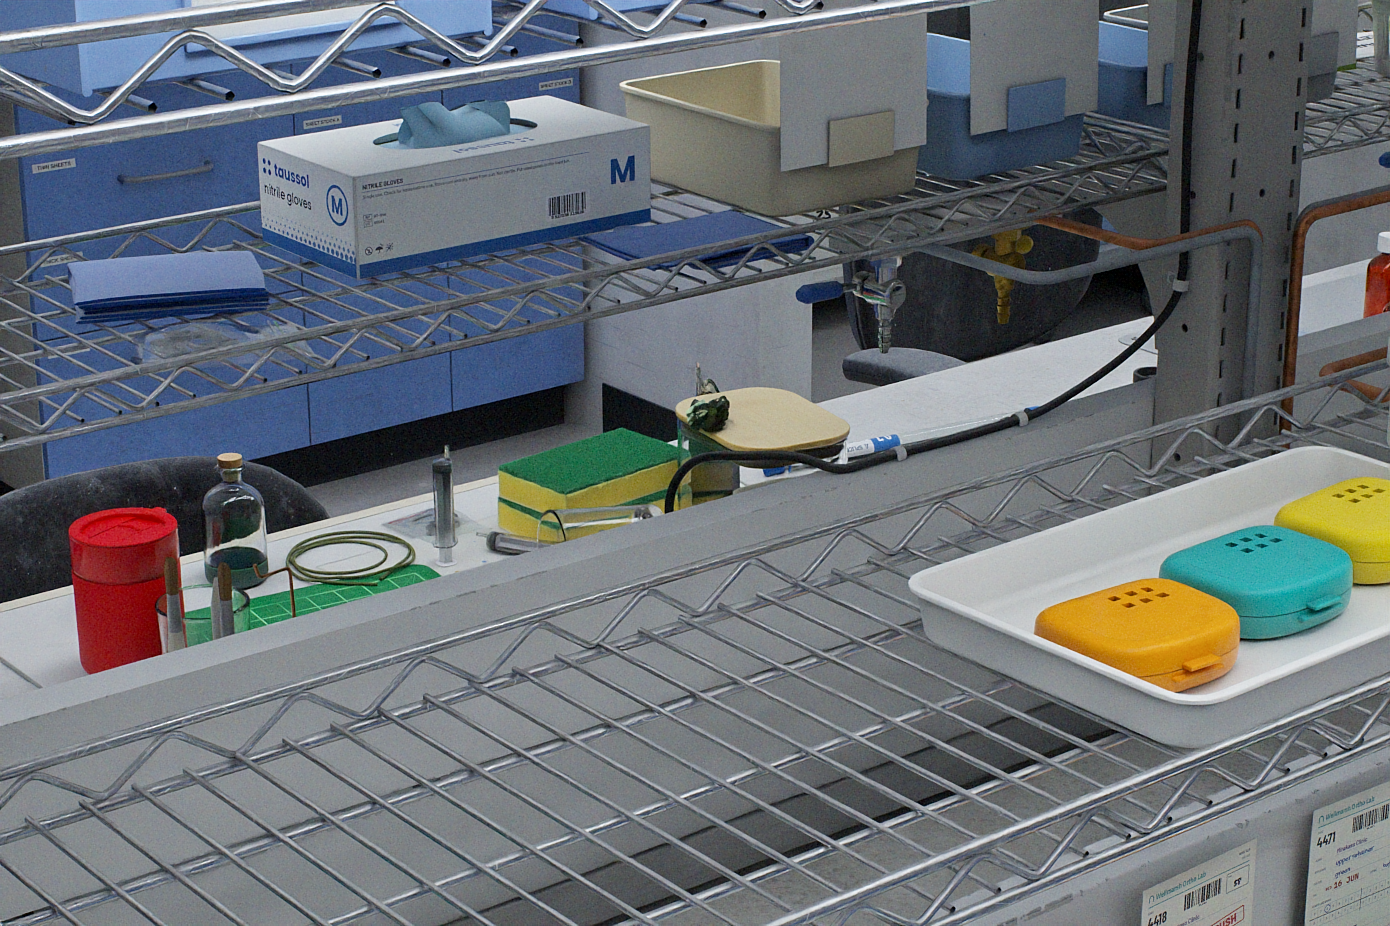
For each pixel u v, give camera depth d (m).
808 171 1.989
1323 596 1.282
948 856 1.036
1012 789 2.039
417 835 1.807
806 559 1.954
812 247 1.894
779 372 4.964
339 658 1.725
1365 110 2.221
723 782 1.148
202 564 2.443
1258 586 1.267
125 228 1.887
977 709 2.115
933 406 2.860
